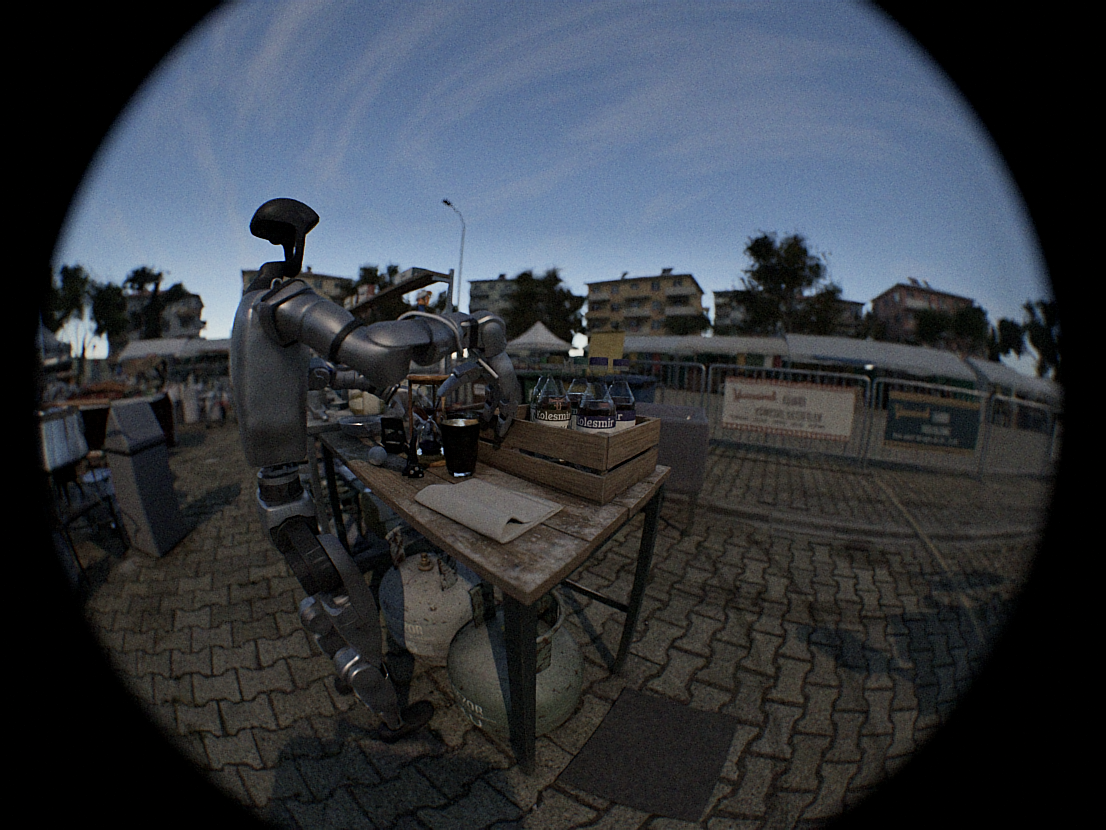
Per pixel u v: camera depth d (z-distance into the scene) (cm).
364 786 22.0
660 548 155.5
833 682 42.6
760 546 143.5
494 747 46.5
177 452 189.4
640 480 59.3
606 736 50.4
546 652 51.9
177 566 62.6
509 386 53.2
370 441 79.8
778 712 42.5
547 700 46.8
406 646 70.7
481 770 37.9
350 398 109.1
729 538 158.0
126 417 54.1
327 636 52.6
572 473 51.1
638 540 165.9
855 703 28.1
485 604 67.5
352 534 108.4
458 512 40.7
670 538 165.4
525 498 49.4
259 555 104.4
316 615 50.6
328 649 51.7
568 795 30.9
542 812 25.1
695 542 158.4
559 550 35.6
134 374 314.9
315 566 36.0
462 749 44.2
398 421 71.1
